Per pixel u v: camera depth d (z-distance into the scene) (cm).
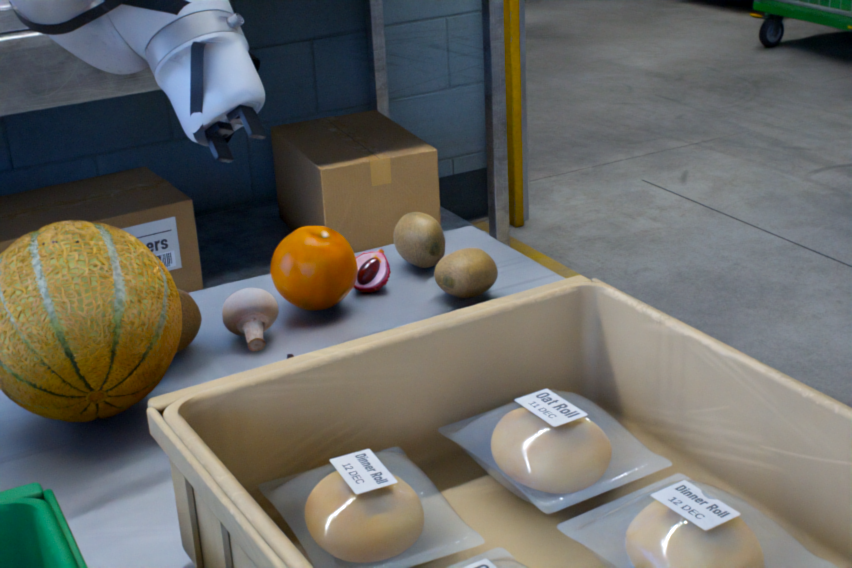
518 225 363.8
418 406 78.1
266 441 73.4
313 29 329.8
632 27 603.1
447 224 312.1
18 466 84.2
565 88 505.3
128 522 77.3
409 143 293.9
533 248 348.6
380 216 288.9
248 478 73.5
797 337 289.2
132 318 83.9
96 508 78.9
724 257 335.2
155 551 74.3
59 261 83.3
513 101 349.6
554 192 390.5
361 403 75.9
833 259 329.9
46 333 82.1
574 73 527.0
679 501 64.7
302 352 97.8
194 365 96.8
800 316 299.4
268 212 327.5
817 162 403.3
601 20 621.8
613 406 83.0
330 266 101.6
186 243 274.2
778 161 406.4
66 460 84.6
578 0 672.0
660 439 79.3
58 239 84.6
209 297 108.8
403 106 349.4
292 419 73.8
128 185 282.8
